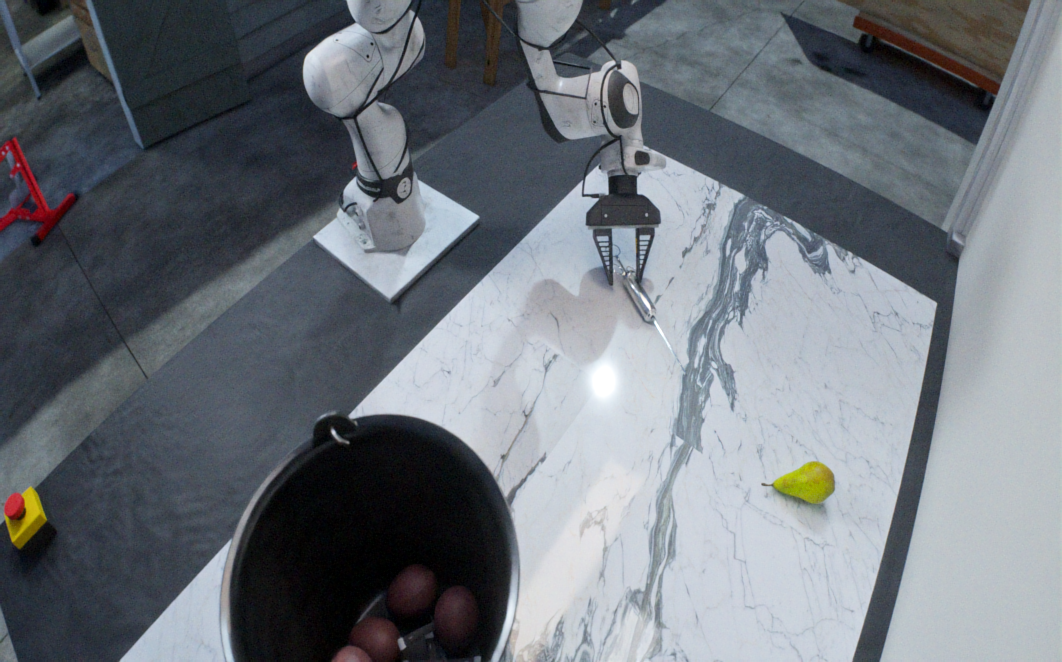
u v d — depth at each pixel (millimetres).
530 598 762
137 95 2749
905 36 3586
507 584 516
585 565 791
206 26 2824
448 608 666
